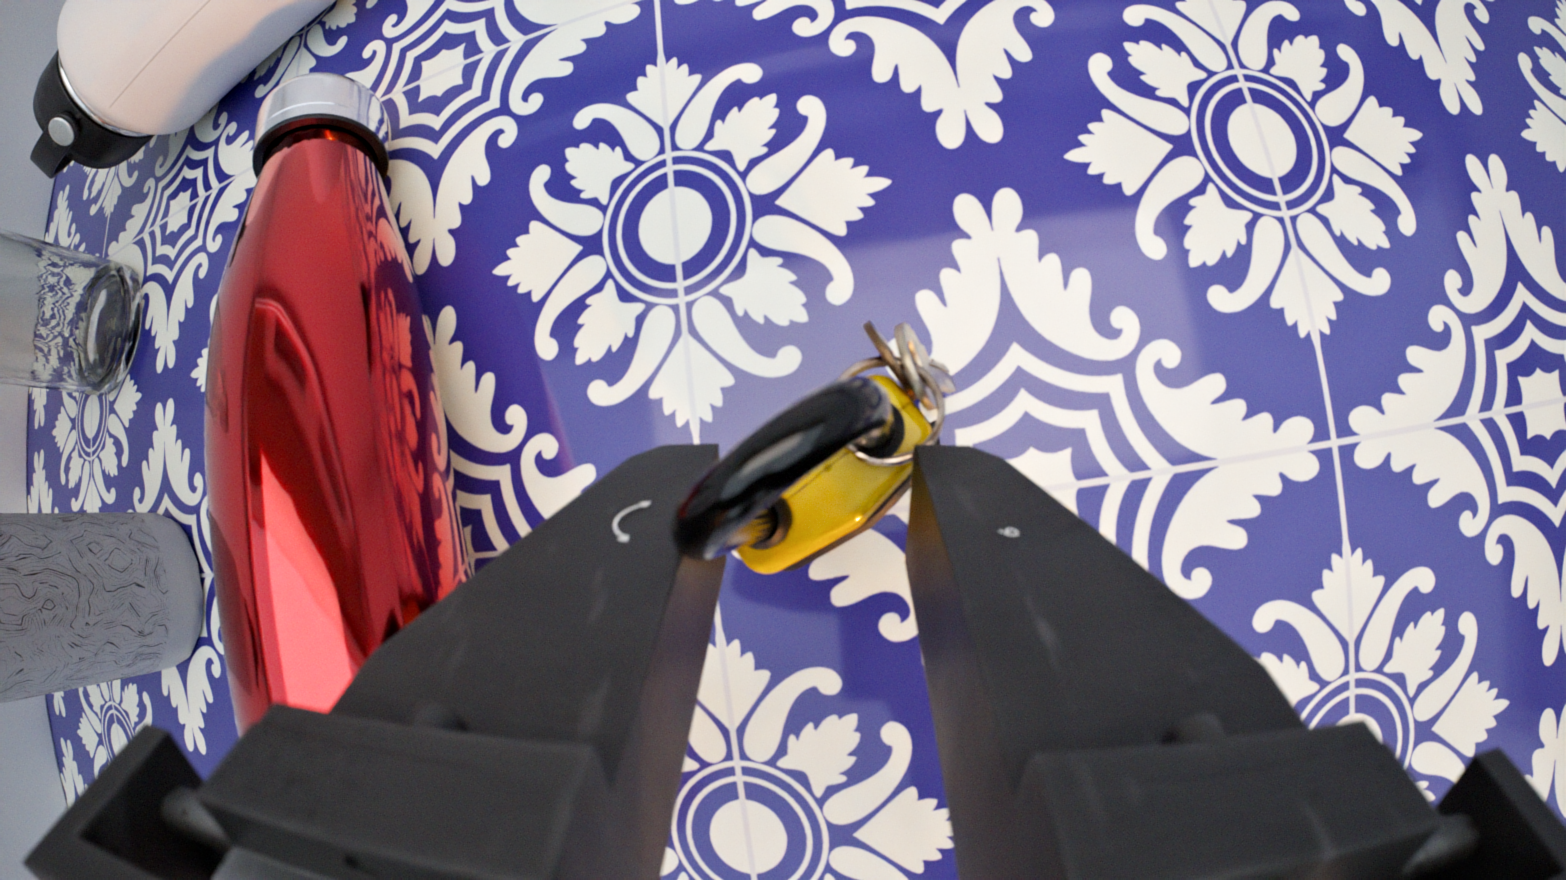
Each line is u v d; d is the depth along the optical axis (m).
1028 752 0.054
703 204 0.189
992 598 0.074
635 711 0.060
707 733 0.179
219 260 0.237
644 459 0.111
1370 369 0.146
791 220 0.183
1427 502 0.140
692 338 0.187
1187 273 0.159
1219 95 0.159
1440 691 0.134
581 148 0.199
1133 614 0.070
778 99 0.186
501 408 0.198
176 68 0.194
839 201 0.180
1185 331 0.159
